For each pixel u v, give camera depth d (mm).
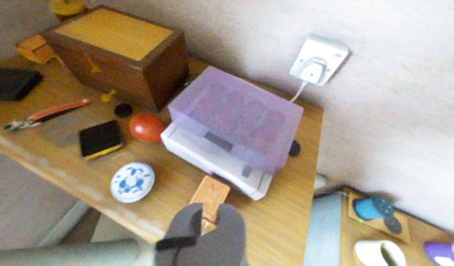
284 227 284
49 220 839
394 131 437
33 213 750
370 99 401
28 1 486
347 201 666
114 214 268
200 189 266
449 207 559
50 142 320
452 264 535
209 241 122
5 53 486
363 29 310
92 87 400
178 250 113
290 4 327
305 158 363
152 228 263
